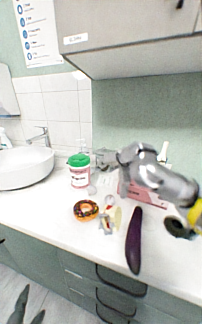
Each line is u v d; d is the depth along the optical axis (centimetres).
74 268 43.3
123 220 39.8
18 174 47.7
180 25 26.4
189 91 54.5
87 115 74.5
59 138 89.3
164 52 34.8
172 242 33.1
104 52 35.1
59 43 35.5
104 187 57.3
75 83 68.5
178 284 25.0
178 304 30.6
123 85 61.9
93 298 51.4
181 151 66.5
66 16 32.2
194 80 52.4
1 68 73.5
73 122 79.7
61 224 38.1
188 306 29.5
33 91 79.4
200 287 24.6
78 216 37.7
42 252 47.0
